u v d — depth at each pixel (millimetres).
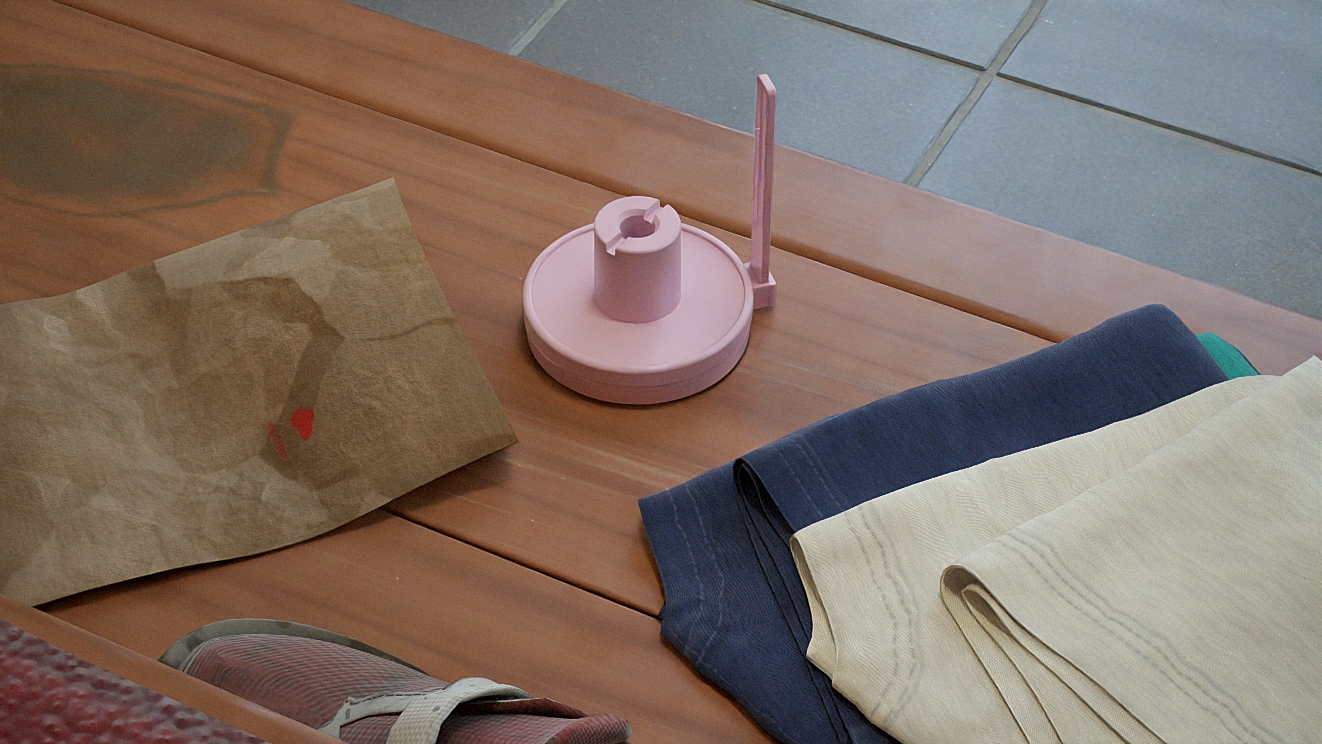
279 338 834
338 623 779
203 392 838
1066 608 747
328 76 956
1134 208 1215
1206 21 1312
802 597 770
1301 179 1229
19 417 819
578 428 834
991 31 1306
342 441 809
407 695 702
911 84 1277
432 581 790
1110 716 728
